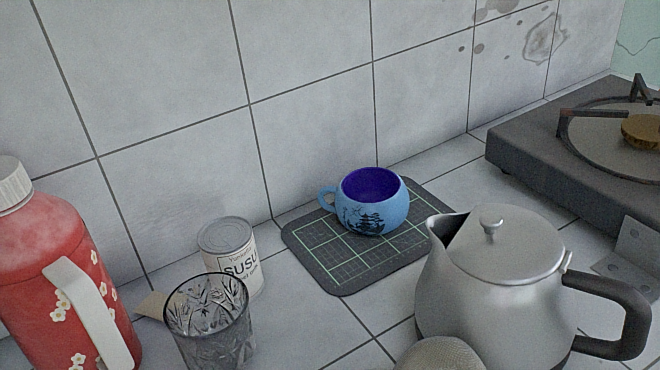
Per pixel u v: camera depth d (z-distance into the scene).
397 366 0.529
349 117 0.817
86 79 0.590
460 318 0.540
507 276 0.508
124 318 0.596
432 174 0.889
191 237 0.767
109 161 0.649
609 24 1.059
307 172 0.825
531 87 1.022
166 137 0.673
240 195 0.778
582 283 0.515
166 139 0.674
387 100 0.842
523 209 0.583
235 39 0.660
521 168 0.808
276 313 0.680
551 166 0.755
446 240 0.630
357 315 0.667
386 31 0.777
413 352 0.529
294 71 0.726
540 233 0.547
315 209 0.842
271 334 0.655
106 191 0.665
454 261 0.533
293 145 0.786
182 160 0.700
